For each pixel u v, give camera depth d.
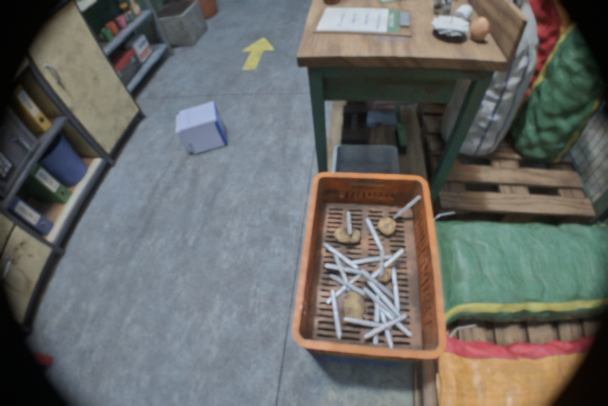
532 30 0.854
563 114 1.012
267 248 1.310
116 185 1.638
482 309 0.809
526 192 1.208
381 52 0.617
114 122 1.693
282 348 1.062
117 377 1.029
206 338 1.104
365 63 0.632
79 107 1.420
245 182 1.551
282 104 1.914
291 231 1.350
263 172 1.580
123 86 1.736
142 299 1.218
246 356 1.055
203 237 1.376
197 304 1.188
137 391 0.997
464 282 0.851
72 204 1.471
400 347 0.736
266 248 1.311
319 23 0.719
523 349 0.733
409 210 0.974
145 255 1.347
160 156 1.740
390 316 0.766
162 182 1.612
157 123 1.941
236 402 0.964
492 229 0.940
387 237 0.925
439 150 1.366
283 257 1.277
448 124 1.274
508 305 0.800
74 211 1.453
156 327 1.142
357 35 0.672
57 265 1.354
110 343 1.111
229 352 1.068
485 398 0.665
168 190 1.572
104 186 1.645
